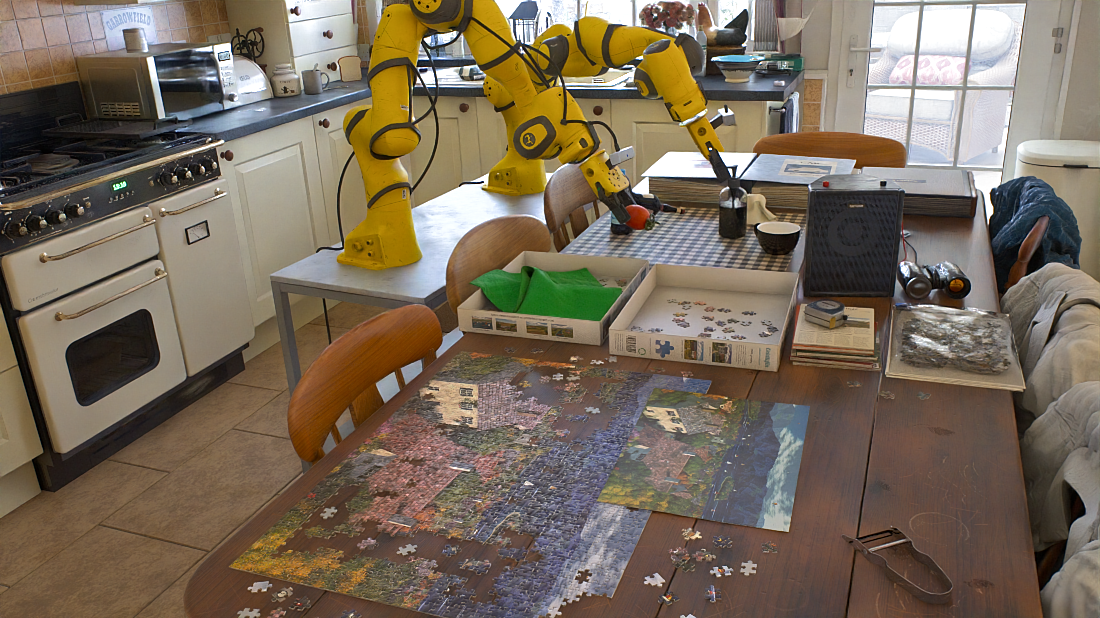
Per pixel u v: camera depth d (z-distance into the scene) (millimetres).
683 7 4042
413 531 1219
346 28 4330
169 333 3045
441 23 2161
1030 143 3538
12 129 3098
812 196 1842
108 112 3352
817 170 2622
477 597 1094
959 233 2265
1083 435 1315
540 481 1317
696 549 1158
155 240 2948
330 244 3941
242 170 3385
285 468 2852
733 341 1615
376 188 2265
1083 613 1028
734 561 1133
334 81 4299
